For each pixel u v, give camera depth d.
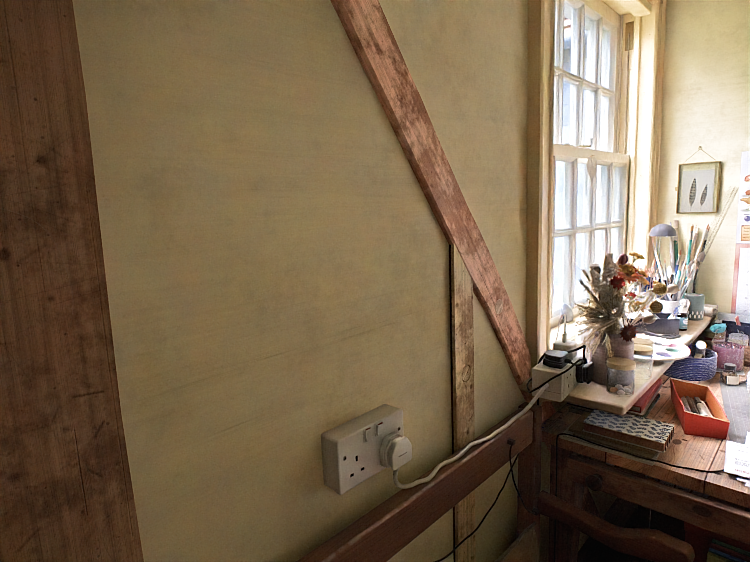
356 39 0.681
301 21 0.625
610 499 1.785
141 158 0.496
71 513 0.467
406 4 0.768
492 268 0.999
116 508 0.497
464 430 0.974
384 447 0.743
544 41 1.051
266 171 0.605
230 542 0.609
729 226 1.673
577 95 1.579
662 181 1.797
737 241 1.660
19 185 0.417
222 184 0.563
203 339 0.562
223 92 0.555
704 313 1.664
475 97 0.930
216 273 0.567
